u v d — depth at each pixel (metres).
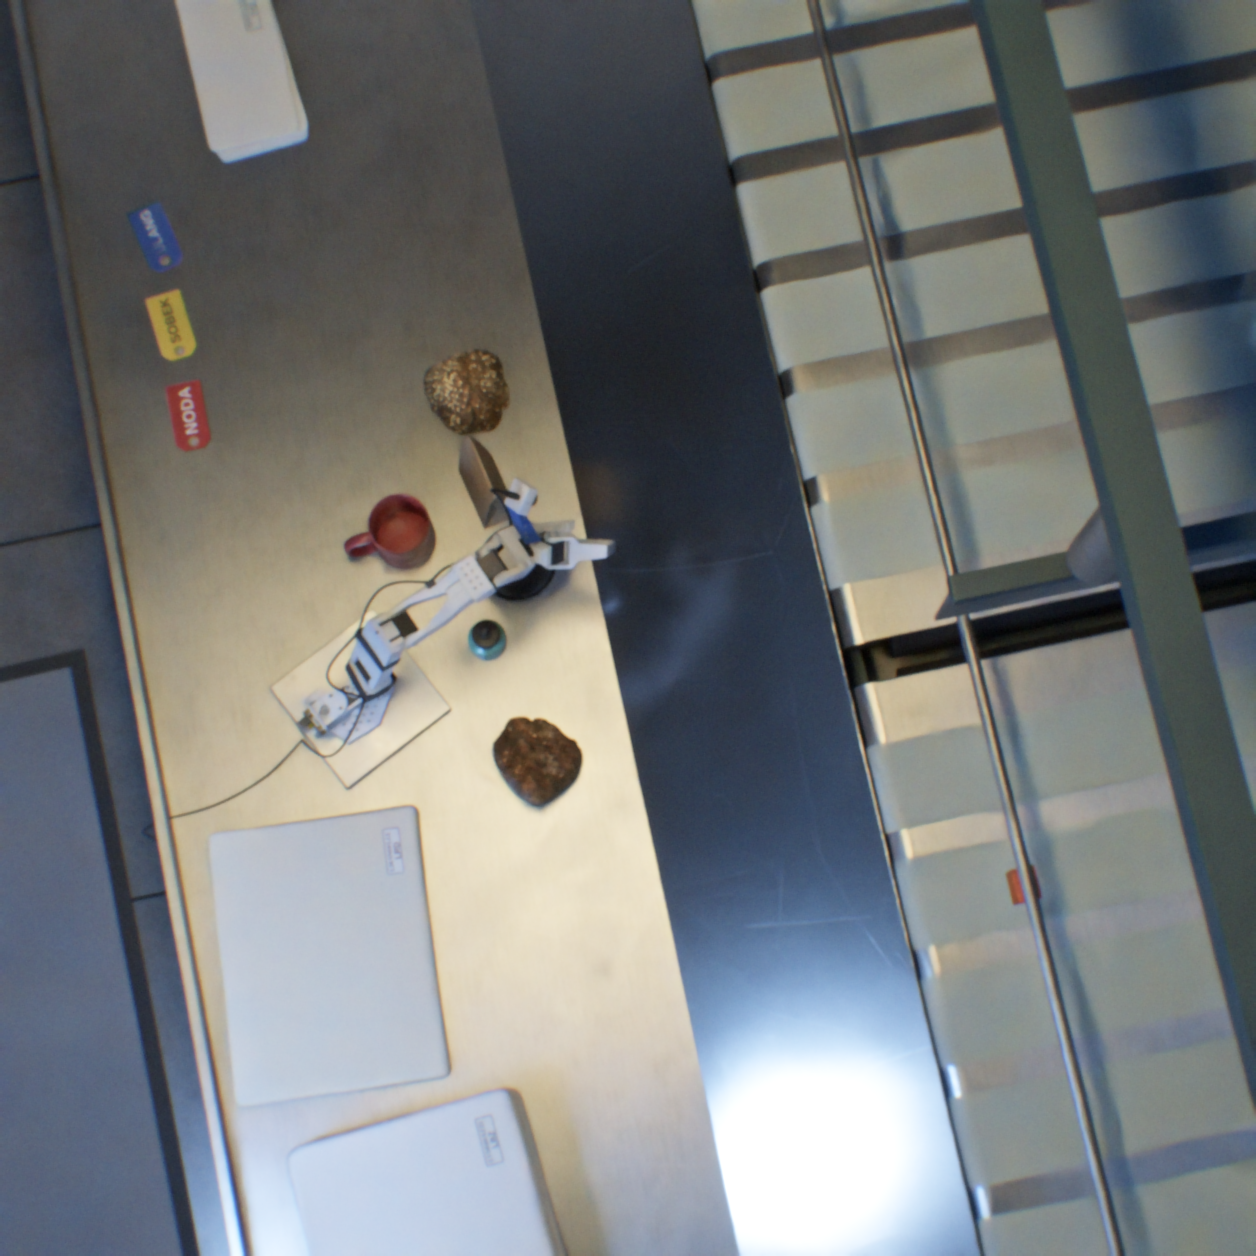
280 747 3.311
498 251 3.442
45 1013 3.851
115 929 3.875
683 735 3.269
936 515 2.990
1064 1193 3.022
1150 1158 3.029
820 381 3.219
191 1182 3.810
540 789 3.243
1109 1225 2.831
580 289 3.391
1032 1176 3.026
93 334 3.422
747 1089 3.191
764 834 3.201
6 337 4.069
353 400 3.402
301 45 3.501
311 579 3.355
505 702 3.321
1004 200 3.262
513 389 3.404
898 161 3.273
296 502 3.375
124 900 3.889
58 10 3.513
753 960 3.198
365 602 3.348
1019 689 3.141
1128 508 2.484
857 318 3.232
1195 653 2.456
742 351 3.260
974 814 3.111
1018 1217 3.015
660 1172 3.203
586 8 3.414
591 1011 3.243
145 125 3.480
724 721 3.240
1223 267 3.243
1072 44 3.303
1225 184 3.267
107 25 3.509
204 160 3.469
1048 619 3.194
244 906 3.249
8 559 3.998
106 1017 3.849
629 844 3.284
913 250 3.252
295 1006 3.223
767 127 3.283
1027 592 2.873
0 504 4.015
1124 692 3.137
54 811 3.911
